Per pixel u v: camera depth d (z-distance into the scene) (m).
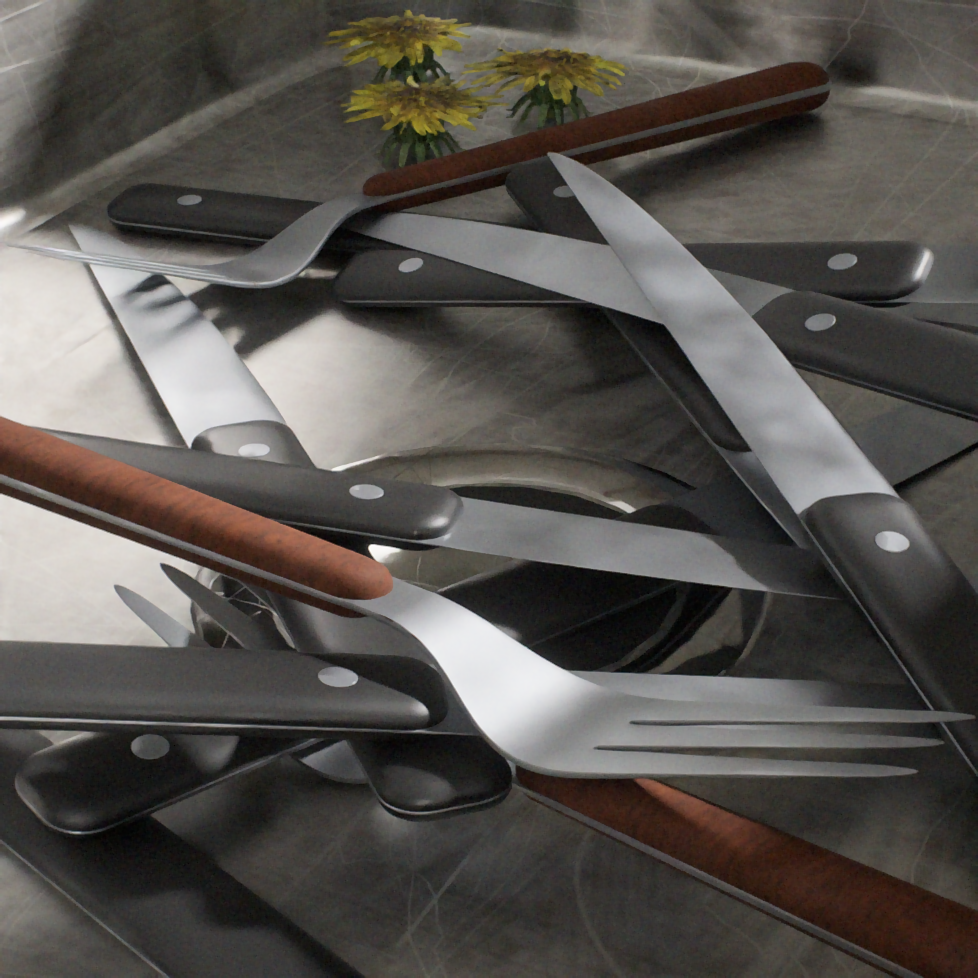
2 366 0.402
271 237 0.434
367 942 0.273
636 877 0.280
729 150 0.470
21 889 0.283
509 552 0.310
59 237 0.448
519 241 0.400
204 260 0.436
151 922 0.268
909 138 0.472
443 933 0.273
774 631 0.324
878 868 0.280
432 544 0.311
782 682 0.291
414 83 0.472
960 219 0.438
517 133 0.483
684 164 0.465
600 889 0.279
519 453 0.367
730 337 0.346
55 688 0.258
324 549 0.279
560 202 0.419
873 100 0.488
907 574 0.300
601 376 0.390
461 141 0.480
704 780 0.296
